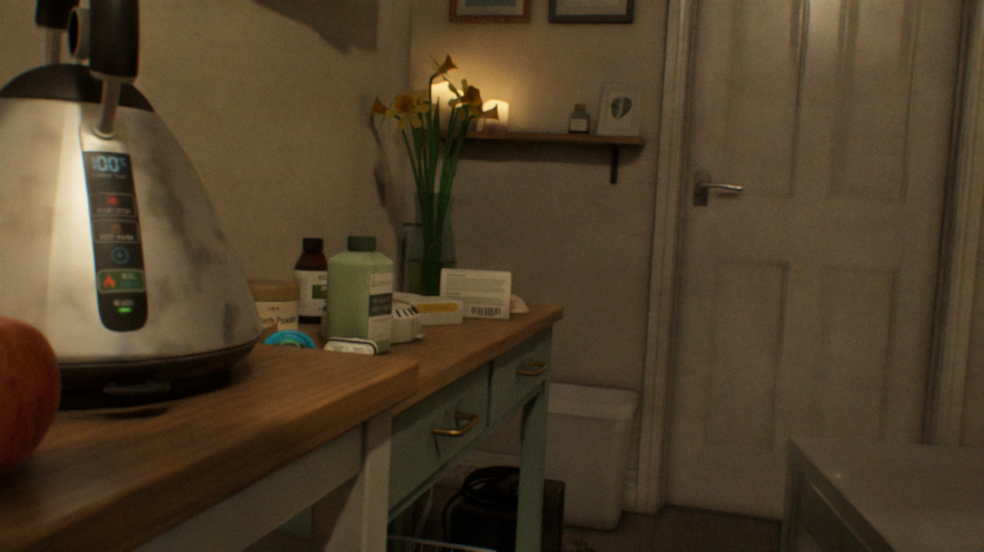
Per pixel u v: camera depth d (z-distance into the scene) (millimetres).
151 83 1000
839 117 2643
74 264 469
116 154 502
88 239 476
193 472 402
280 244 1306
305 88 1345
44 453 401
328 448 583
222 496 426
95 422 456
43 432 364
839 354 2681
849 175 2640
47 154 486
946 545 467
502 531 1822
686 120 2714
